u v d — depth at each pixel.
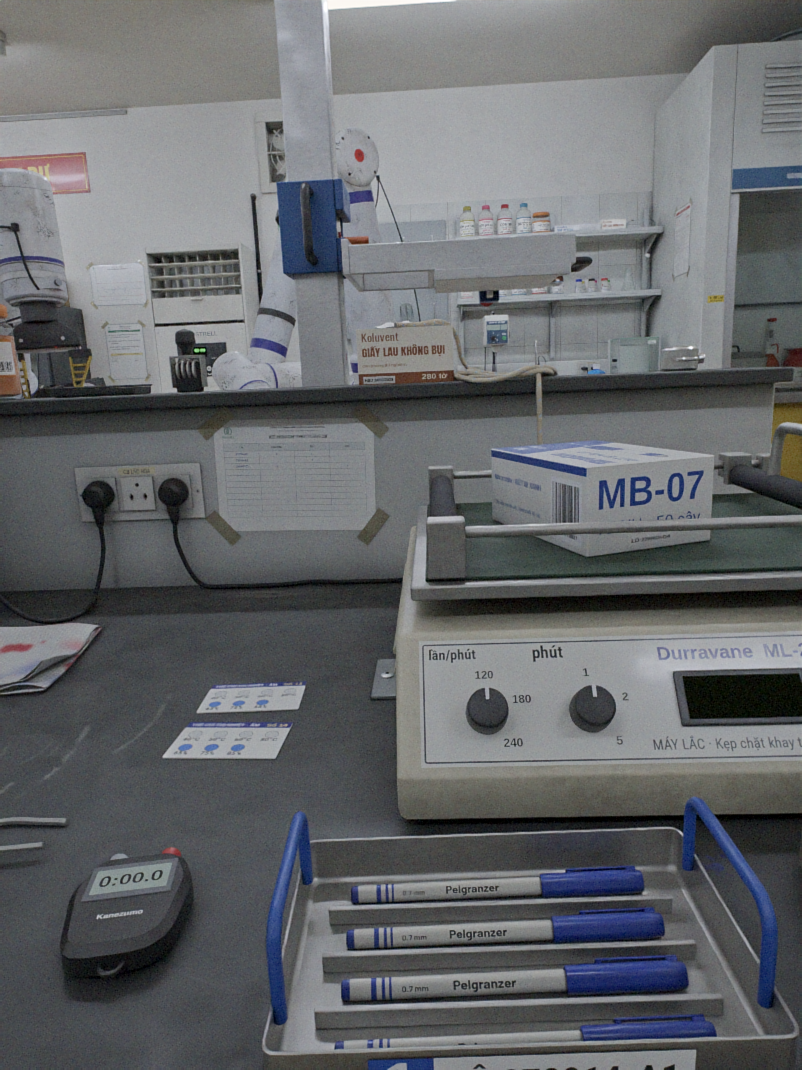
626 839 0.384
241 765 0.517
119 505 0.962
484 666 0.453
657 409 0.913
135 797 0.483
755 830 0.421
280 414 0.933
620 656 0.451
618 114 3.711
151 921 0.346
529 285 1.367
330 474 0.947
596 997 0.299
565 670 0.449
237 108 3.772
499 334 3.568
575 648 0.455
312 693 0.630
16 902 0.389
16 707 0.628
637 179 3.775
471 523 0.656
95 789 0.495
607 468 0.512
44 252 1.137
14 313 1.823
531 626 0.470
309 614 0.841
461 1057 0.263
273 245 3.913
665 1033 0.280
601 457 0.555
